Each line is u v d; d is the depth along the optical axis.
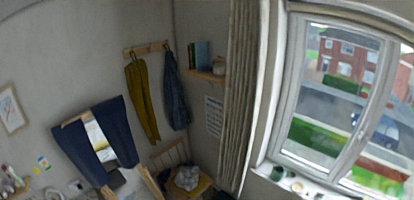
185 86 1.375
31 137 0.455
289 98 0.868
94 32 0.718
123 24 0.857
